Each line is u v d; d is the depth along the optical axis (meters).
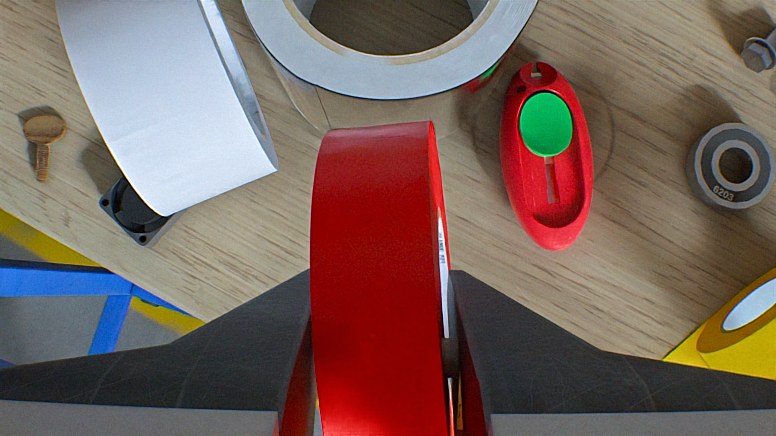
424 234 0.124
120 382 0.094
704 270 0.385
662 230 0.386
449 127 0.367
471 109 0.354
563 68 0.393
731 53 0.394
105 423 0.084
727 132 0.378
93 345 1.067
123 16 0.284
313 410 0.129
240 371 0.099
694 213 0.387
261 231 0.384
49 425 0.083
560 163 0.370
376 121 0.326
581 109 0.373
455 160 0.388
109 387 0.093
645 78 0.393
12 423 0.083
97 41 0.283
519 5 0.292
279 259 0.383
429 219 0.125
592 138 0.390
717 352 0.336
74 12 0.286
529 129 0.368
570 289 0.383
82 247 0.383
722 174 0.389
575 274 0.384
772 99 0.392
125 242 0.383
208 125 0.296
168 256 0.383
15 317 1.269
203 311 0.381
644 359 0.105
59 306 1.271
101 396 0.092
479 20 0.291
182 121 0.292
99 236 0.383
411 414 0.121
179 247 0.383
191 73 0.286
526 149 0.370
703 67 0.393
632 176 0.388
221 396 0.093
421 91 0.289
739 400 0.093
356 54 0.290
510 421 0.086
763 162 0.377
